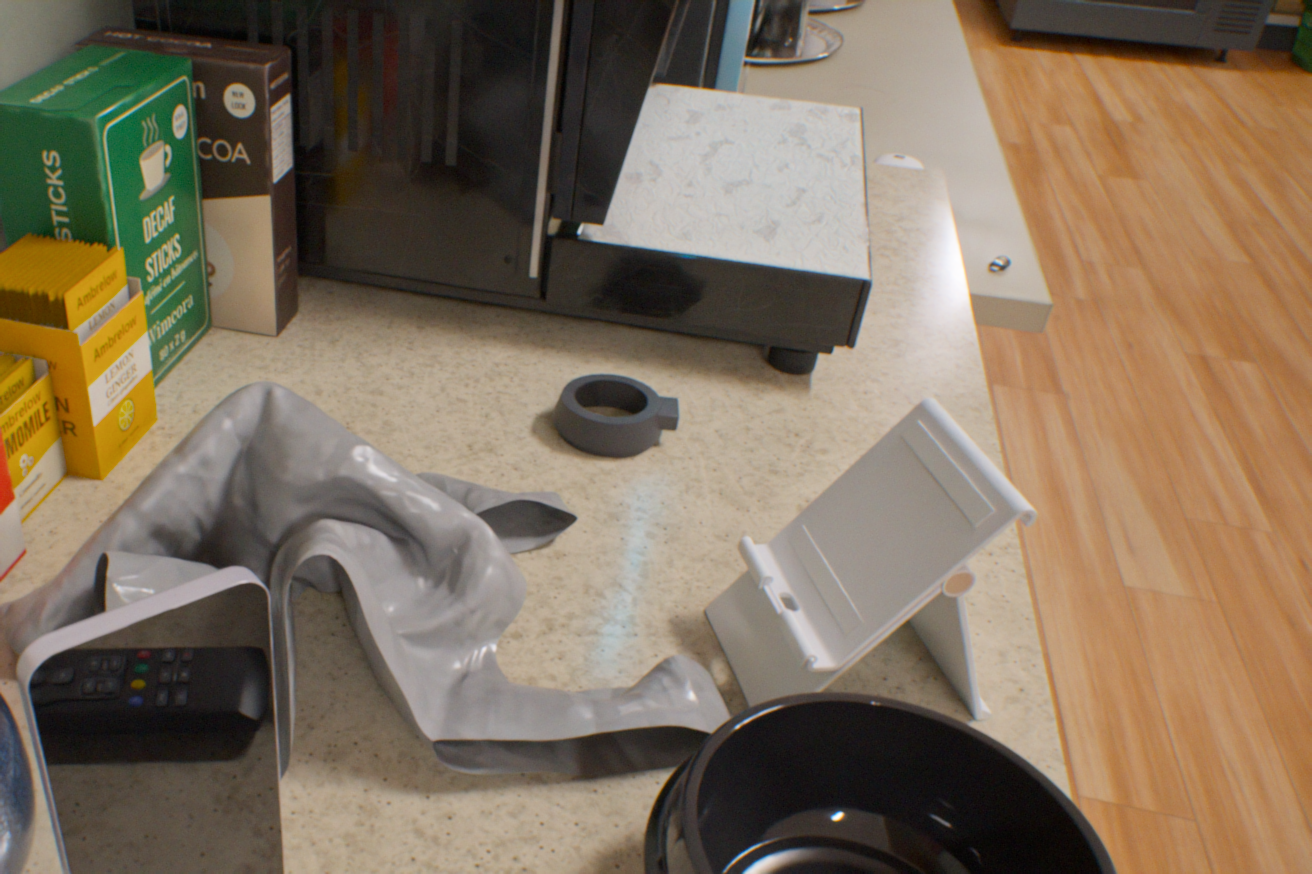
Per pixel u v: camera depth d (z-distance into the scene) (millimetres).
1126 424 2512
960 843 474
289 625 505
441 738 510
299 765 531
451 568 585
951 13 2157
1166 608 2027
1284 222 3467
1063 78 4578
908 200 1107
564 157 774
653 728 554
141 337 713
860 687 584
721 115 1027
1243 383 2676
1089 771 1722
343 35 766
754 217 846
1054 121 4147
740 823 485
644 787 528
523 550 659
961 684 569
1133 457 2409
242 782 417
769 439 764
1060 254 3219
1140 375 2688
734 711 568
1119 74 4652
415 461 729
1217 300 3022
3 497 611
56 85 689
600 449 733
